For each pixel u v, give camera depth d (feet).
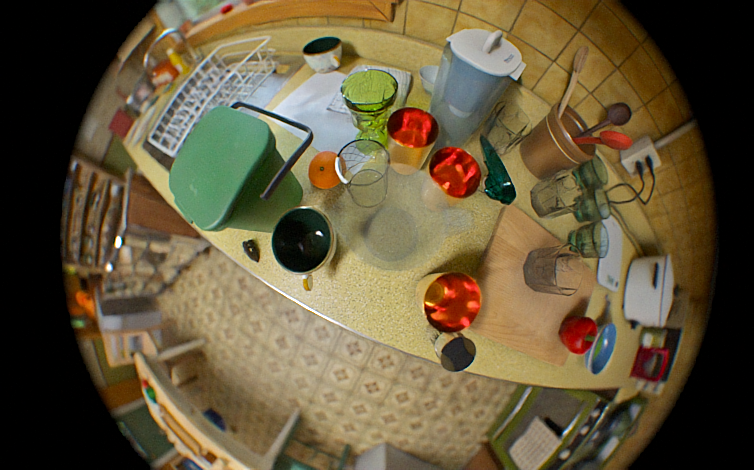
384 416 3.656
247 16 0.838
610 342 0.976
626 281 1.210
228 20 0.809
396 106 1.216
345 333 3.908
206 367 3.524
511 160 1.281
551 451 1.380
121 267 1.345
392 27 1.024
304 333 3.867
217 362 3.591
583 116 0.905
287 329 3.859
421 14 0.838
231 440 1.599
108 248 1.000
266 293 3.938
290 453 3.277
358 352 3.864
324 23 1.071
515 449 2.136
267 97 1.285
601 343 1.036
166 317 3.596
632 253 1.259
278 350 3.779
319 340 3.863
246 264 1.122
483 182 1.219
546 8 0.358
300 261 1.050
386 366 3.842
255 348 3.746
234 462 1.153
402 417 3.664
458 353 0.748
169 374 2.120
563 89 0.844
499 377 1.081
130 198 1.292
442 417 3.679
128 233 1.271
